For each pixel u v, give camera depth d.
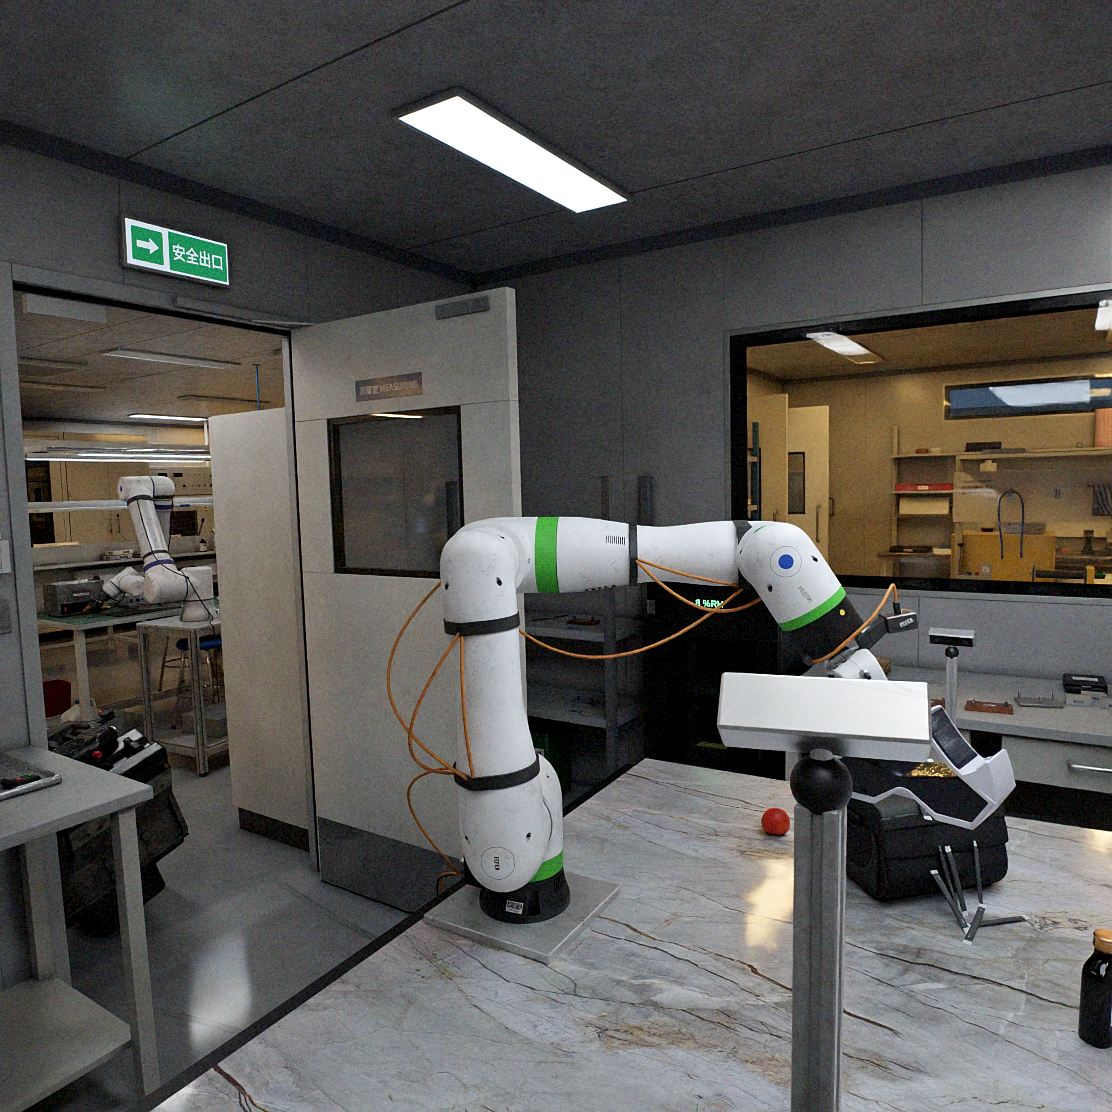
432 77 1.880
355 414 2.671
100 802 1.717
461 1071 0.972
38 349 5.076
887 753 0.346
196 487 9.893
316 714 2.910
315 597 2.858
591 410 3.410
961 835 1.335
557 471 3.529
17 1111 1.651
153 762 2.600
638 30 1.703
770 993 1.108
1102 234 2.386
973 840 1.337
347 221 2.876
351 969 1.190
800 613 1.094
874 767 1.132
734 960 1.190
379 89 1.929
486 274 3.622
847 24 1.690
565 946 1.232
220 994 2.304
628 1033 1.034
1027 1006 1.056
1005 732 2.114
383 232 3.012
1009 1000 1.071
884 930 1.255
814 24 1.689
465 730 1.076
